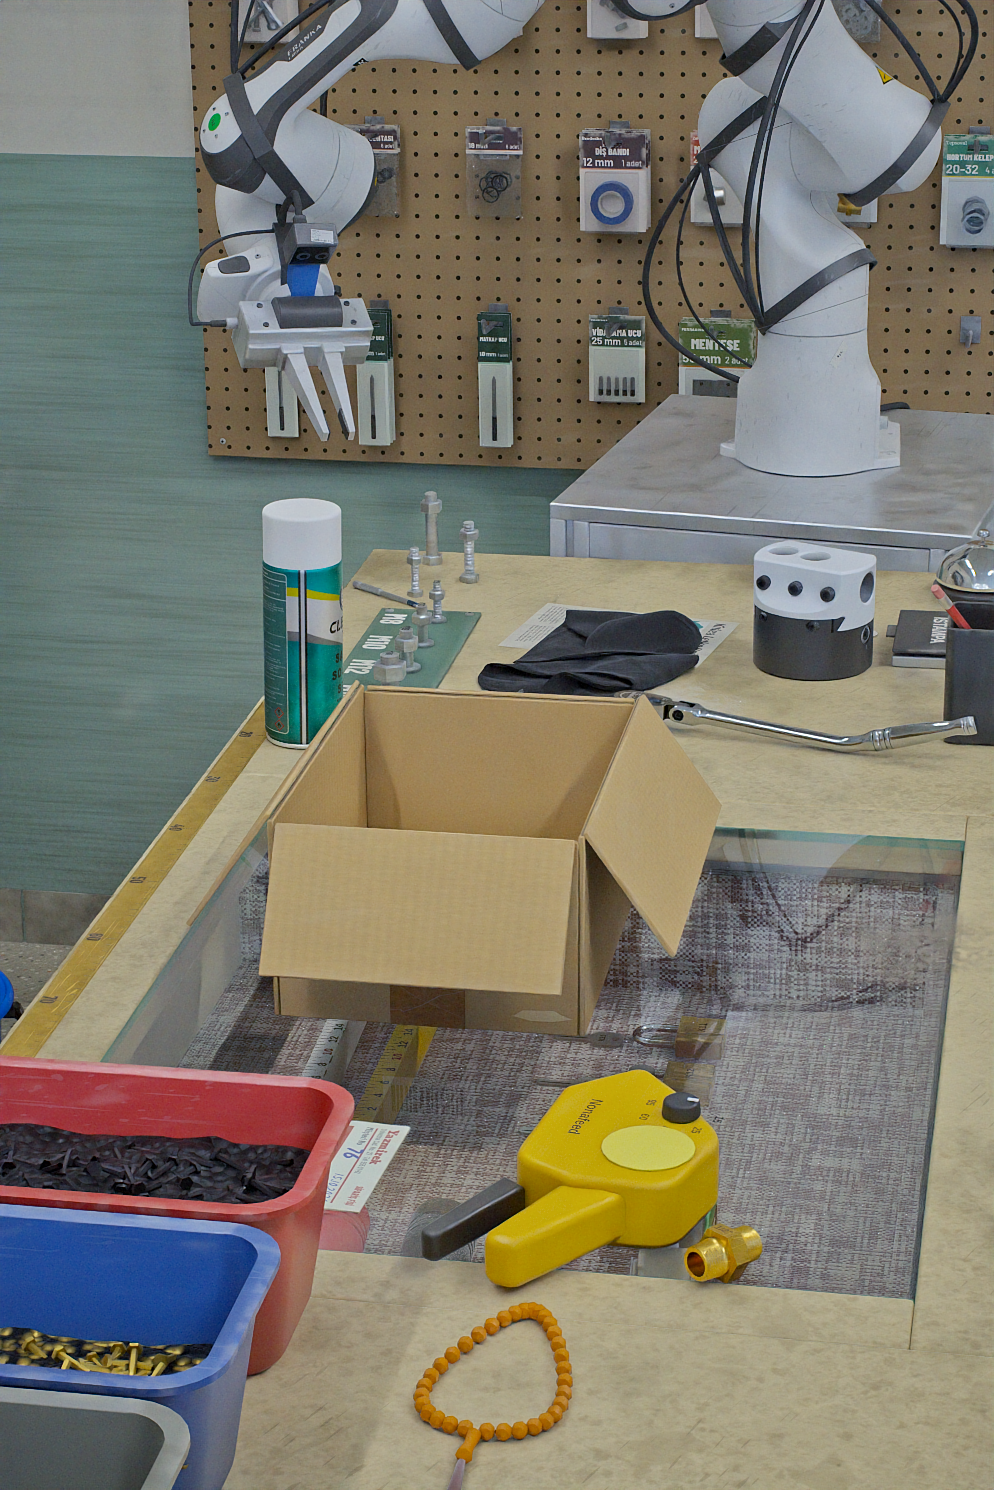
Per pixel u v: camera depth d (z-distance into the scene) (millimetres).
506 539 4027
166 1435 1332
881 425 3200
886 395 3845
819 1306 1637
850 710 2503
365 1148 1809
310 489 4053
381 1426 1536
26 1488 1366
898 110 3008
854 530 2985
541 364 3912
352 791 2155
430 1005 1958
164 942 2089
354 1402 1556
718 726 2441
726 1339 1608
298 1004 1976
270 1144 1648
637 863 1946
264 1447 1520
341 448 4000
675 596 2791
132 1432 1351
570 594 2800
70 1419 1355
